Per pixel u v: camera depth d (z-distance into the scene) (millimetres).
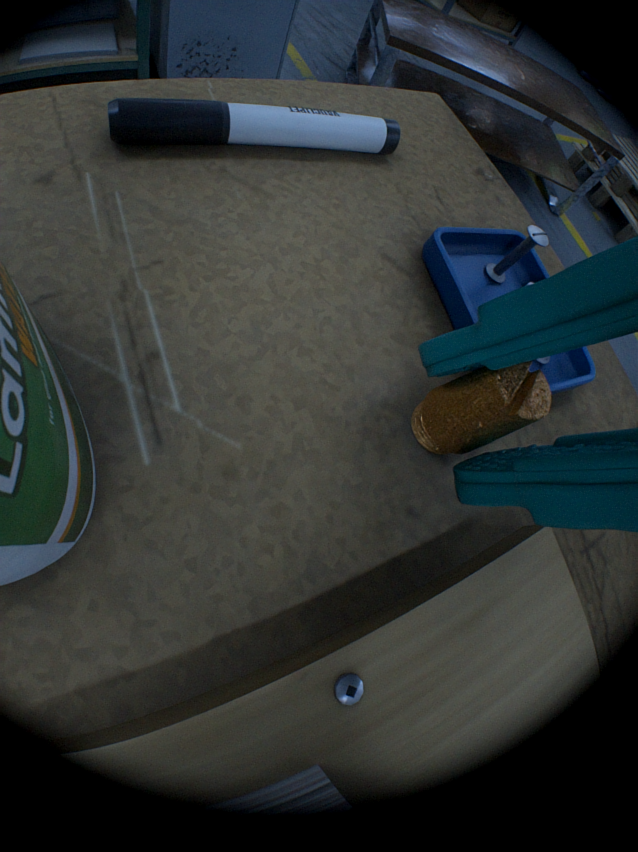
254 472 115
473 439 109
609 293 66
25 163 138
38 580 91
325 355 137
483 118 1667
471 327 98
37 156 140
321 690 86
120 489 104
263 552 107
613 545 136
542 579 111
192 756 75
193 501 108
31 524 57
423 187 189
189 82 179
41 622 87
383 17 1292
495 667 97
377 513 119
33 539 60
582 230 1815
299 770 78
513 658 99
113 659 88
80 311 121
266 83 193
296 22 1949
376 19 1558
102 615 92
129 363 118
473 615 102
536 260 169
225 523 108
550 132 1843
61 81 1338
